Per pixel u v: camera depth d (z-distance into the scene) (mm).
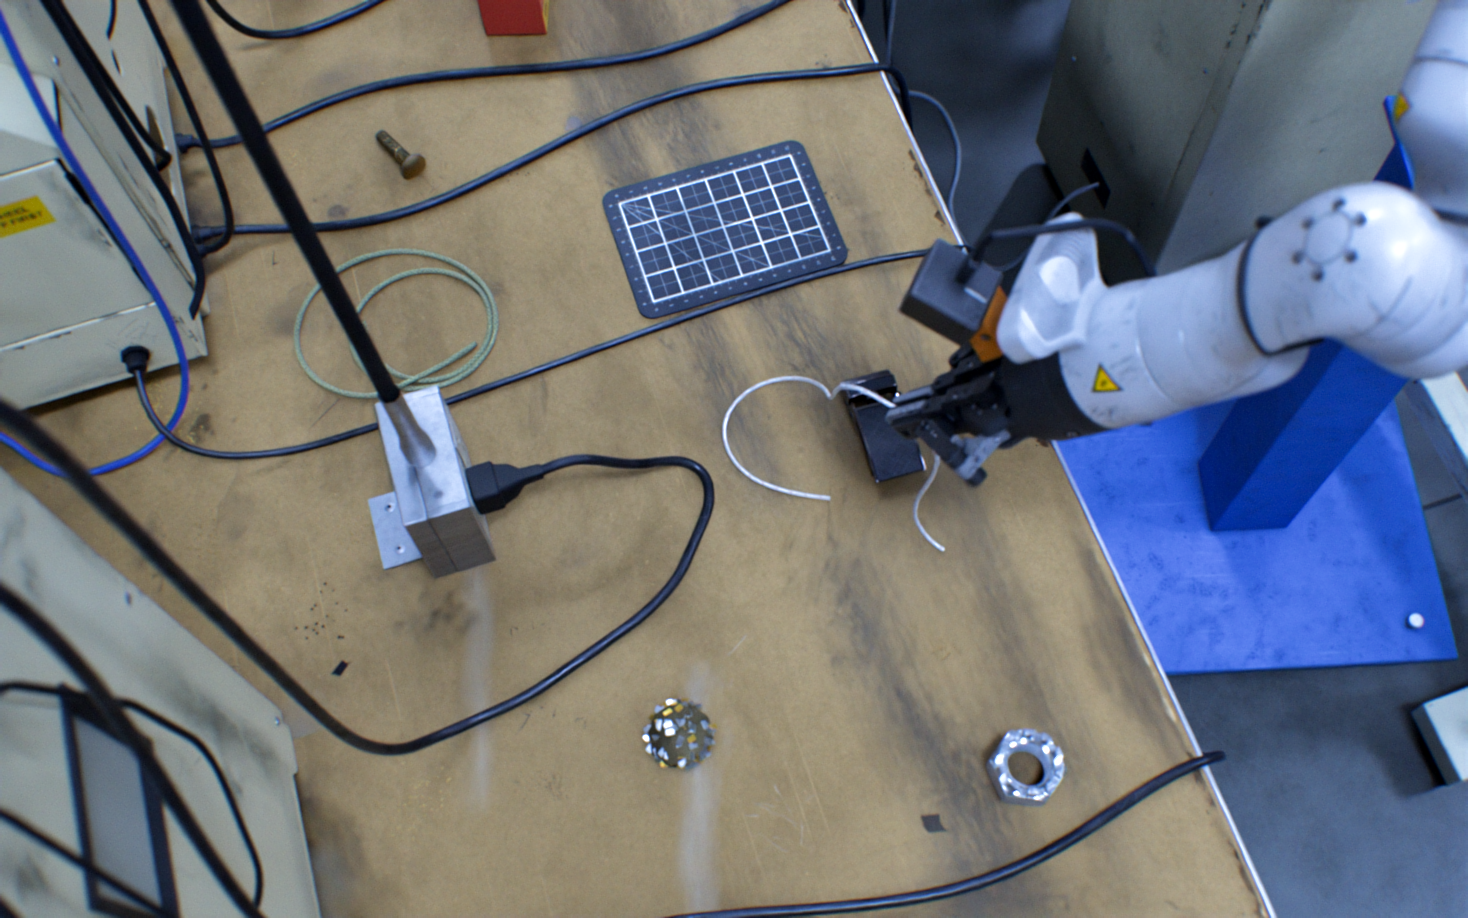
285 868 891
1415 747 1754
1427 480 1904
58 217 933
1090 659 1032
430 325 1166
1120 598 1050
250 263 1196
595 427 1122
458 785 1006
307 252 761
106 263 988
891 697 1024
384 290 1181
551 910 969
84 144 939
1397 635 1801
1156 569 1848
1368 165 1781
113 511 556
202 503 1104
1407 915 1670
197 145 1225
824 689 1028
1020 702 1020
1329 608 1819
